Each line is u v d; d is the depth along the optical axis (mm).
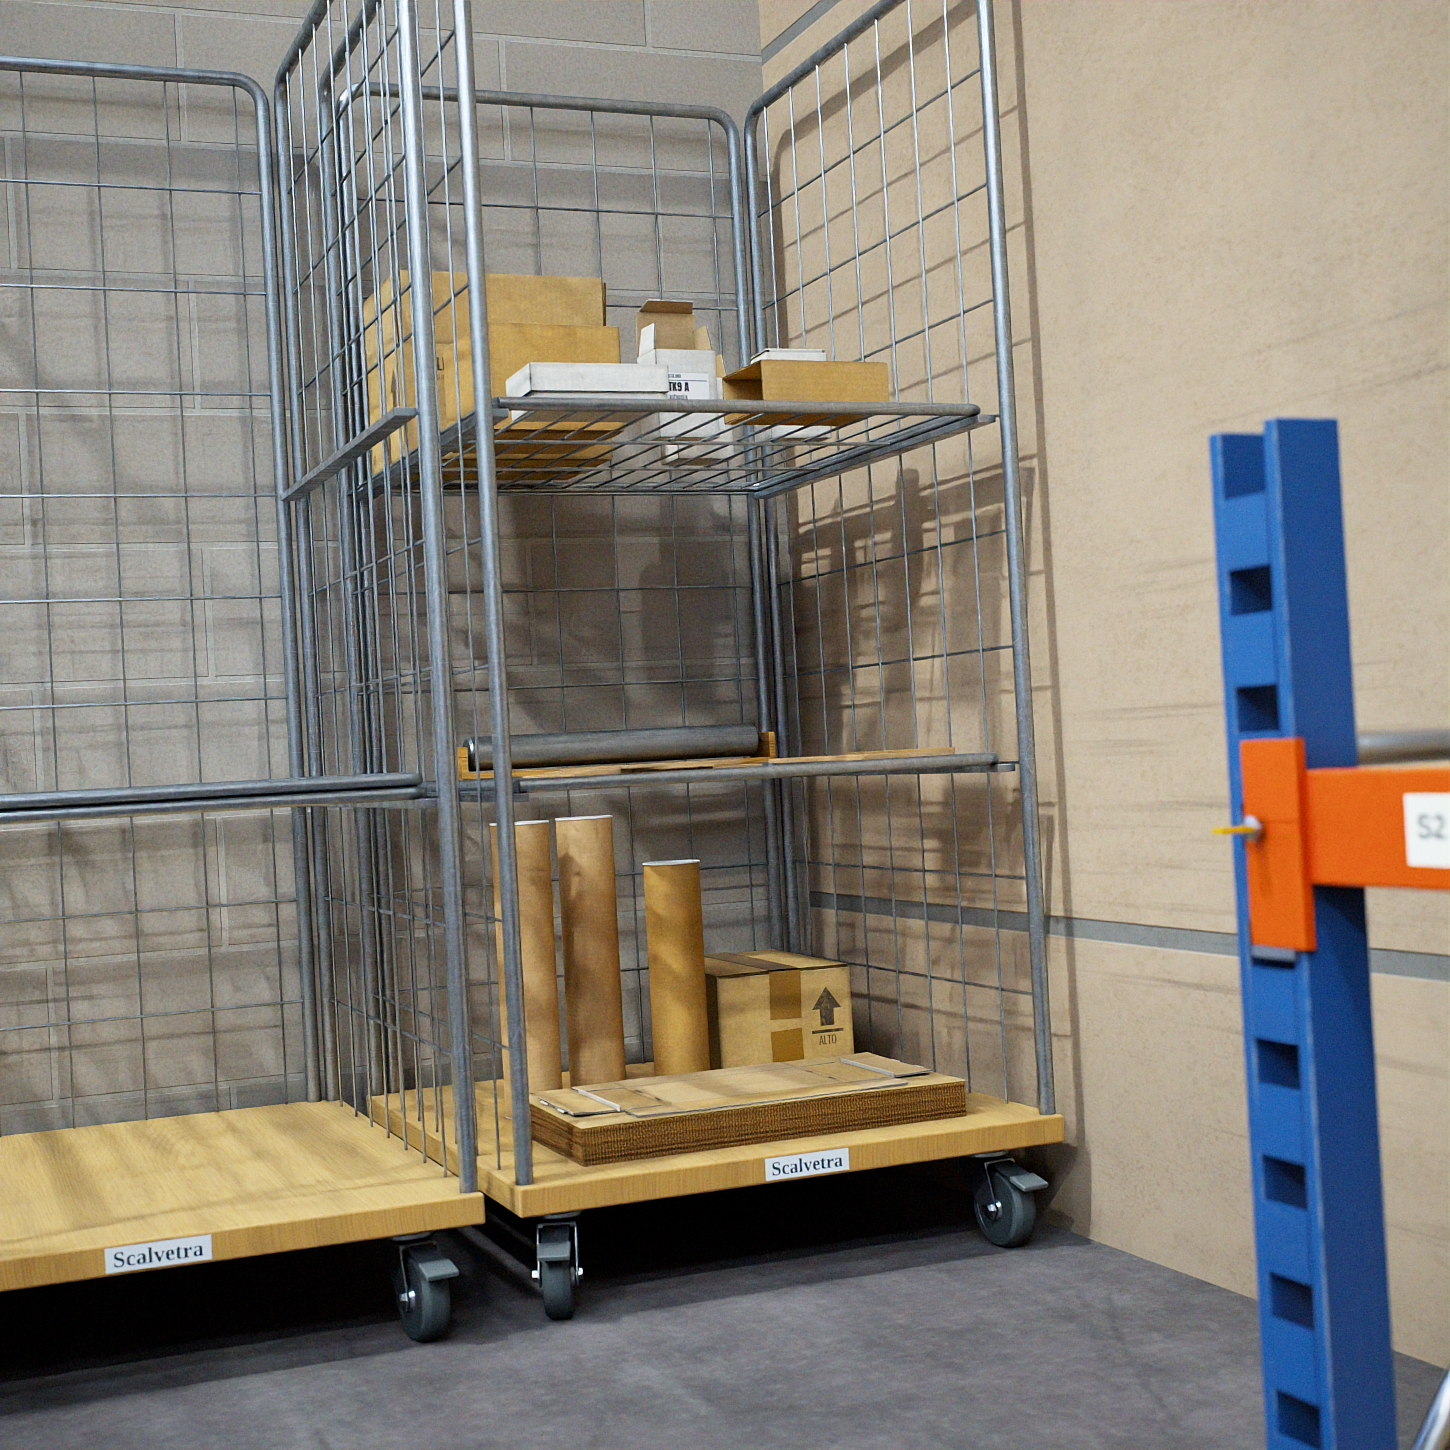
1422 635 2037
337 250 3102
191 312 3081
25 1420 2140
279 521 3065
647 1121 2492
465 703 3220
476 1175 2351
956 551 2904
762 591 3353
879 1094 2609
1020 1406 2011
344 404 3098
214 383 3091
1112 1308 2334
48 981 2975
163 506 3057
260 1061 3084
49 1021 2974
